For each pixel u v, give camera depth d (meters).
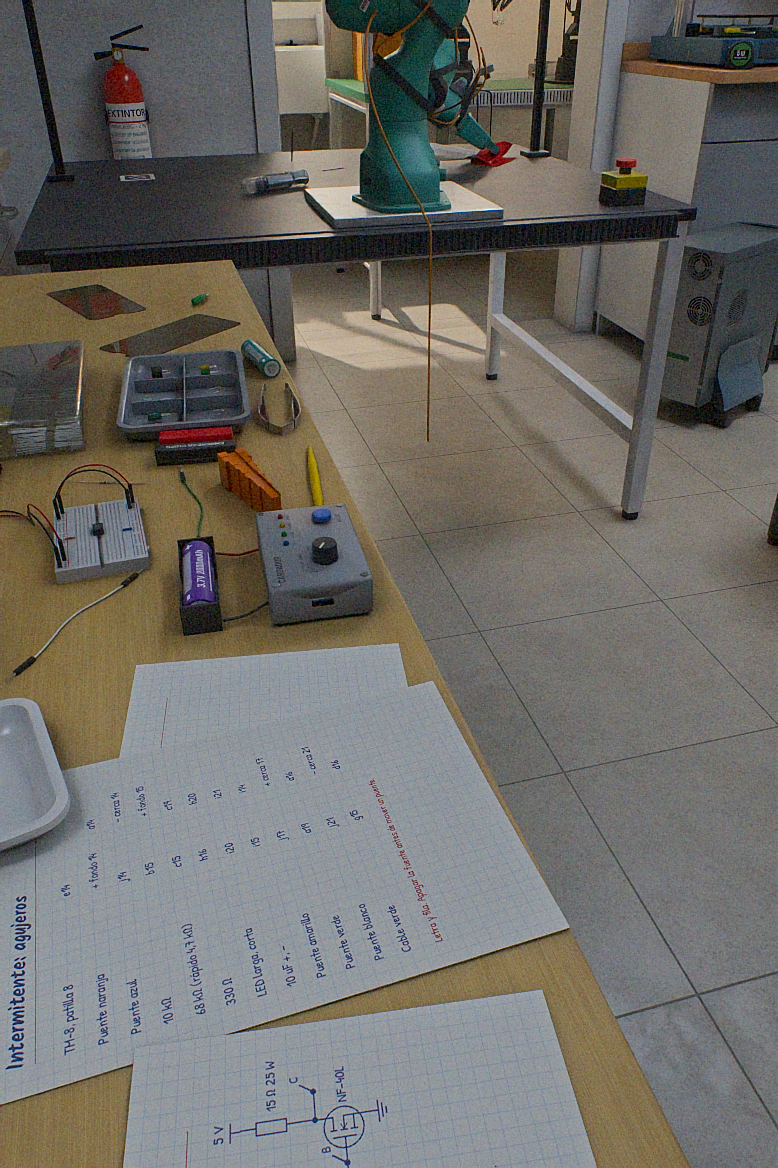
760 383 2.649
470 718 1.549
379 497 2.244
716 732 1.513
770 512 2.160
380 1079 0.288
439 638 1.744
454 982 0.318
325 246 1.582
